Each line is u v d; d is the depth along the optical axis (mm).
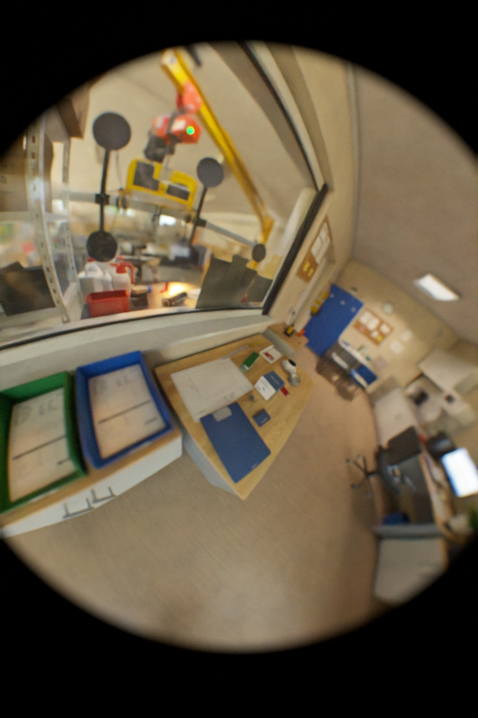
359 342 2792
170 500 583
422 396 1321
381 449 952
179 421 586
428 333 1555
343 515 666
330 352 3346
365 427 1795
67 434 168
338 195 636
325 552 406
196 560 323
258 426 608
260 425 613
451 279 592
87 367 323
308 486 903
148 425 336
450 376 914
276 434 600
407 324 1878
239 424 583
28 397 167
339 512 694
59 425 191
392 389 1999
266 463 472
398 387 1883
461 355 920
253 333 1303
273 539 509
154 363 642
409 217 533
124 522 358
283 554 417
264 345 1237
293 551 434
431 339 1521
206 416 558
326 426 1587
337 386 2401
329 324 2864
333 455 1237
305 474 1001
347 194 685
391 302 2042
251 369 921
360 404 2325
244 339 1189
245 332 1167
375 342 2495
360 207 882
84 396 280
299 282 1268
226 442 497
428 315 1494
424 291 1169
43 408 185
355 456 1273
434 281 827
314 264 1201
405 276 1395
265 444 540
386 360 2367
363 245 1596
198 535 456
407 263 1102
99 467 185
